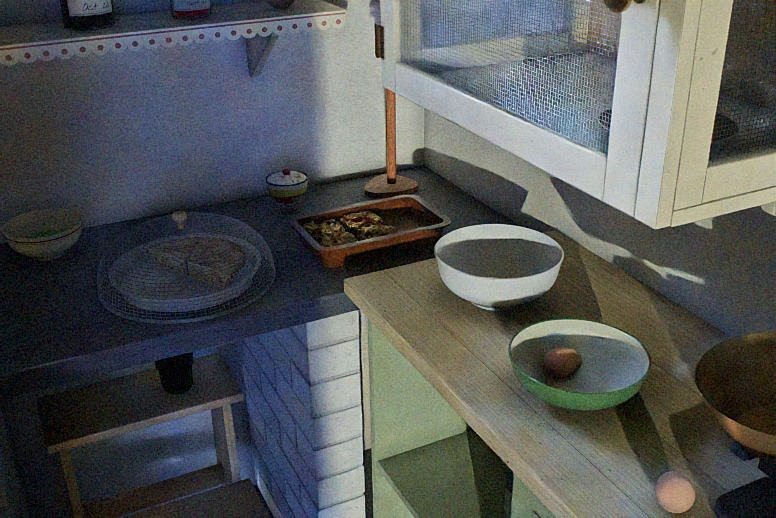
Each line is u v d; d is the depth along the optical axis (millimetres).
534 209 1720
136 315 1470
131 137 1776
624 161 855
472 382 1205
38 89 1658
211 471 1998
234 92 1836
